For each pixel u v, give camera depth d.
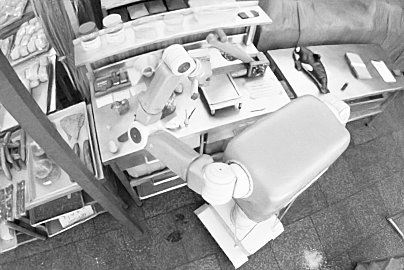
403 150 2.289
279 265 1.862
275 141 0.772
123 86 1.316
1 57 0.350
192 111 1.268
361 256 1.894
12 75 0.398
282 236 1.939
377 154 2.243
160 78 0.716
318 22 1.645
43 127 0.547
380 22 1.738
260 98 1.328
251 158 0.752
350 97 1.525
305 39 1.751
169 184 1.883
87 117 1.435
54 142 0.615
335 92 1.527
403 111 2.492
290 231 1.954
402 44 2.070
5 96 0.407
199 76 0.773
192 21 1.143
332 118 0.820
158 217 1.952
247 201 0.865
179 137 1.229
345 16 1.684
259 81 1.369
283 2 1.482
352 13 1.785
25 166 1.320
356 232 1.966
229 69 1.314
